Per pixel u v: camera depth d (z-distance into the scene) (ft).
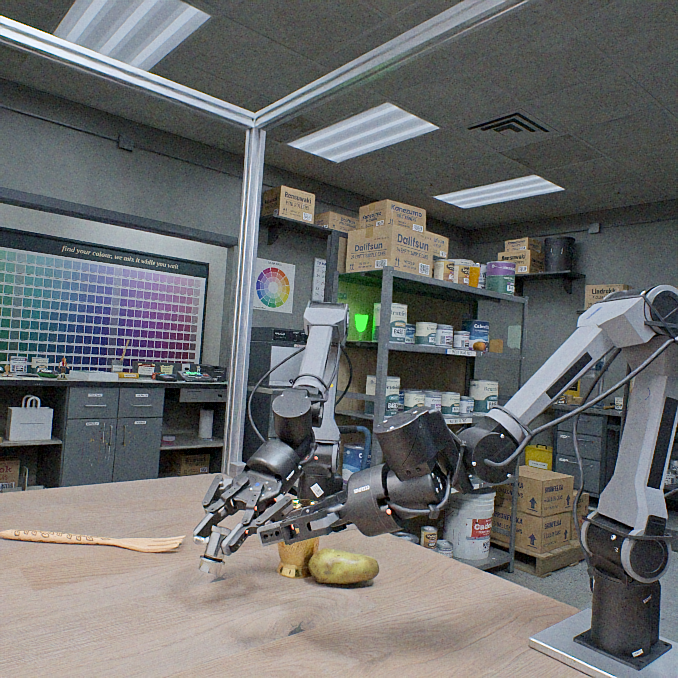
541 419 20.208
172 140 14.828
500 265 10.759
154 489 4.325
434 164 15.872
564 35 9.370
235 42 10.249
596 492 16.506
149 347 21.117
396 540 3.492
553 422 2.059
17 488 12.284
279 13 9.285
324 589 2.690
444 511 10.929
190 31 9.990
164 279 21.457
